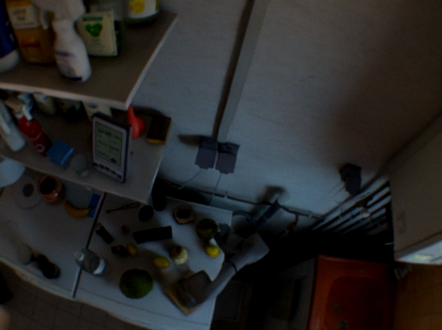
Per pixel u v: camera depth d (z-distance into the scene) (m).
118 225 1.147
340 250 1.695
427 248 0.522
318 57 0.562
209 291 0.609
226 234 0.959
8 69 0.386
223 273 0.635
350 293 1.313
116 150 0.663
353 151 0.825
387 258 1.353
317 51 0.548
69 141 0.783
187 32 0.581
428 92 0.523
